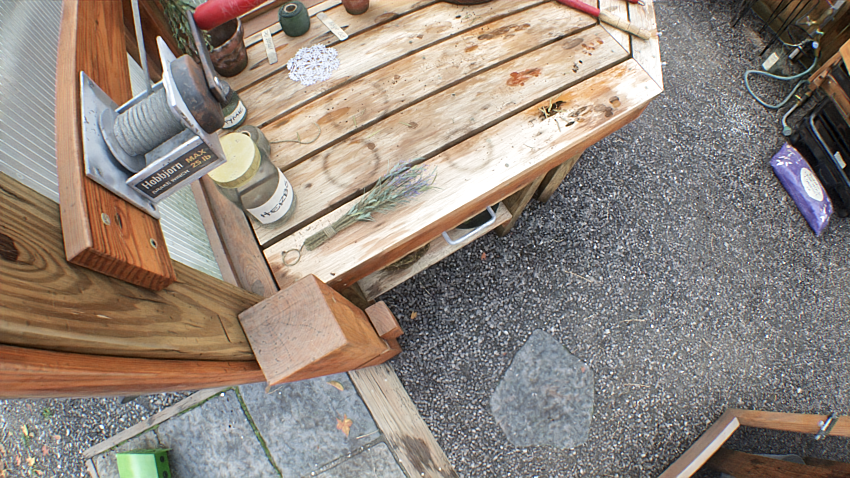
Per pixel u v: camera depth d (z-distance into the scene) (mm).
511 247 1406
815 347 1241
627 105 691
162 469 1068
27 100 240
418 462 1153
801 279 1349
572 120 676
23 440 1077
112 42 289
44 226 151
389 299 1340
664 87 1674
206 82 238
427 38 740
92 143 195
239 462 1135
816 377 1195
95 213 178
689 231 1430
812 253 1389
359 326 512
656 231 1426
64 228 164
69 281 156
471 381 1248
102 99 229
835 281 1338
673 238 1420
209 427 1172
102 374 161
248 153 459
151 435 1146
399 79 704
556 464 1152
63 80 200
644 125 1595
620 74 718
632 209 1460
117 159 222
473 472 1147
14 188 136
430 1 777
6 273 113
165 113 226
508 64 718
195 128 224
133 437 1141
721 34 1839
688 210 1462
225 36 689
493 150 653
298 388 1231
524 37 745
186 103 219
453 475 1139
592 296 1345
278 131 667
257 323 363
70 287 155
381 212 601
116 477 1074
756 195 1482
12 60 226
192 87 218
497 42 738
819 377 1192
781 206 1473
